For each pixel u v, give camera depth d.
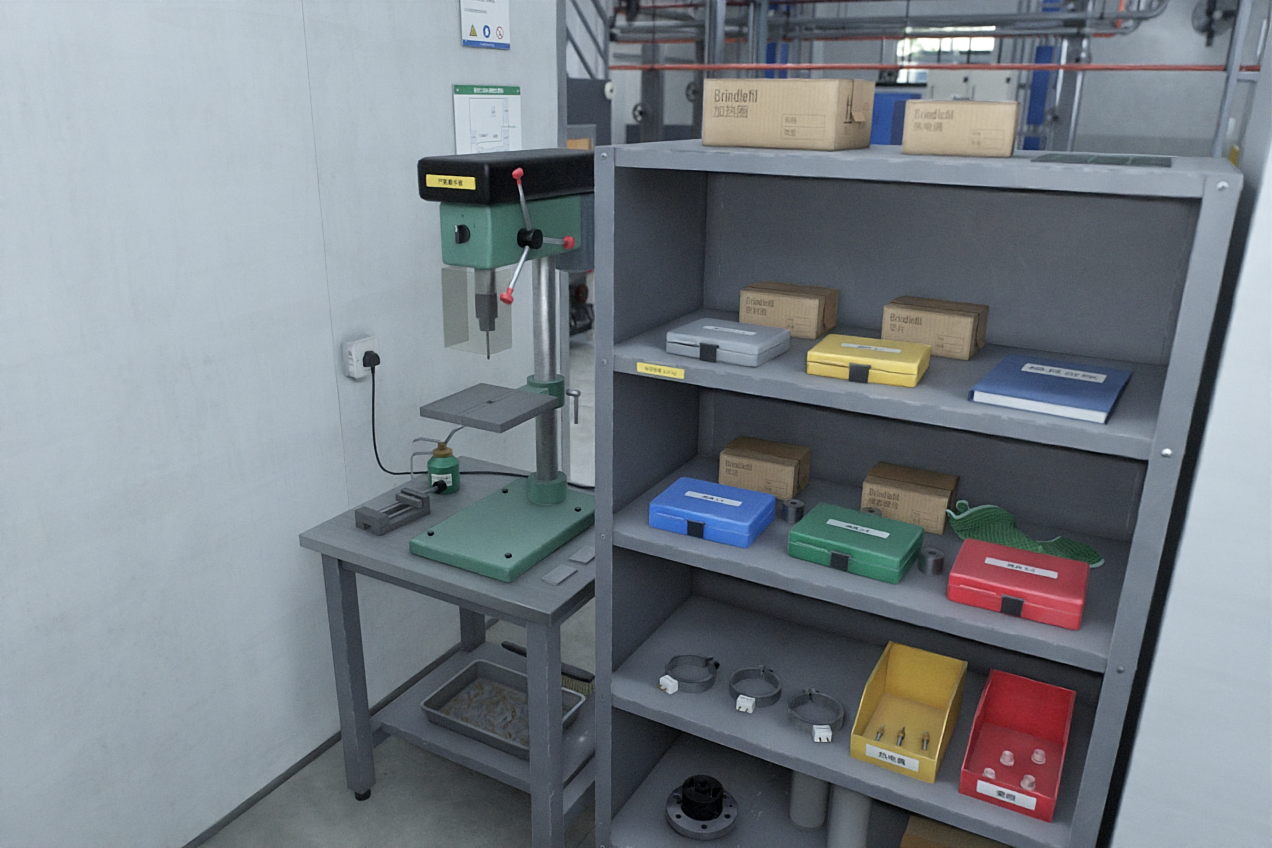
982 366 1.605
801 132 1.511
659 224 1.789
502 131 2.655
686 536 1.740
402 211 2.368
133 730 1.934
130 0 1.670
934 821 2.076
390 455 2.484
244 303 1.998
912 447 1.892
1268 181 1.118
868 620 2.051
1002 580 1.490
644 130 11.741
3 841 1.727
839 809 2.109
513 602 1.783
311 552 2.293
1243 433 1.207
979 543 1.614
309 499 2.258
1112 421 1.336
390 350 2.416
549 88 2.824
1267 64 1.337
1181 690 1.336
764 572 1.625
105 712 1.870
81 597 1.784
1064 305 1.679
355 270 2.262
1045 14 8.841
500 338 2.824
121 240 1.734
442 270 2.540
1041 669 1.891
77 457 1.731
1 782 1.705
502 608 1.801
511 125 2.686
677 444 2.036
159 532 1.911
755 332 1.654
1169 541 1.485
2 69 1.507
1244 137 10.961
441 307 2.563
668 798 2.080
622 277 1.698
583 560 1.932
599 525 1.768
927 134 1.422
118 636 1.868
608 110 6.126
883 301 1.837
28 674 1.717
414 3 2.280
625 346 1.703
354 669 2.160
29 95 1.550
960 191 1.710
